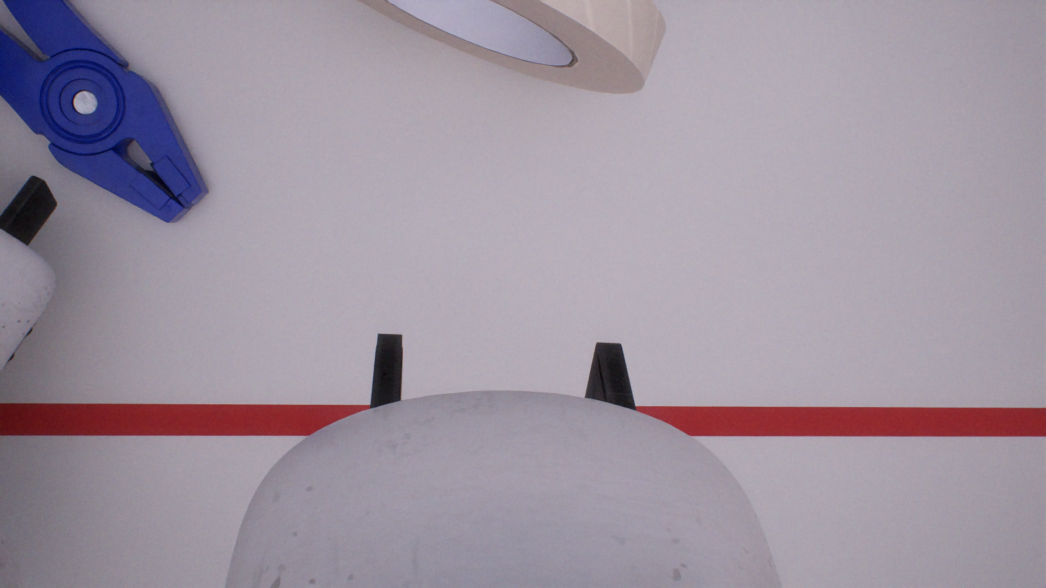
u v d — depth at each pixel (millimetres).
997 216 392
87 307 360
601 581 97
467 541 99
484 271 374
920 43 381
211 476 372
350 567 99
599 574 98
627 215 377
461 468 107
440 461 109
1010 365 401
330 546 103
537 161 371
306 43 357
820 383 393
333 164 363
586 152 372
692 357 386
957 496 405
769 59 375
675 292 382
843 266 388
